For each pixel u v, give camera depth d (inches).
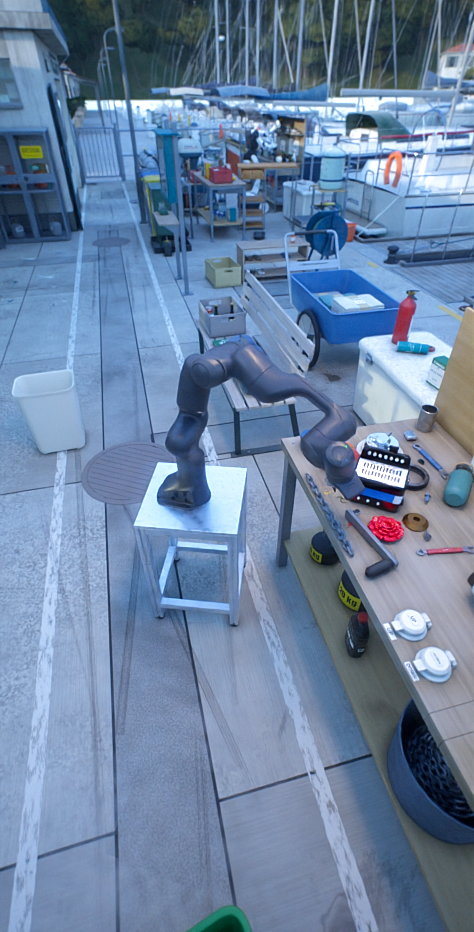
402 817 54.48
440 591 51.63
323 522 61.20
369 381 124.04
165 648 80.39
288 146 372.11
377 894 55.71
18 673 77.03
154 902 55.28
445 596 51.11
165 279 238.77
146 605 87.20
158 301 213.58
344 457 47.25
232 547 68.47
